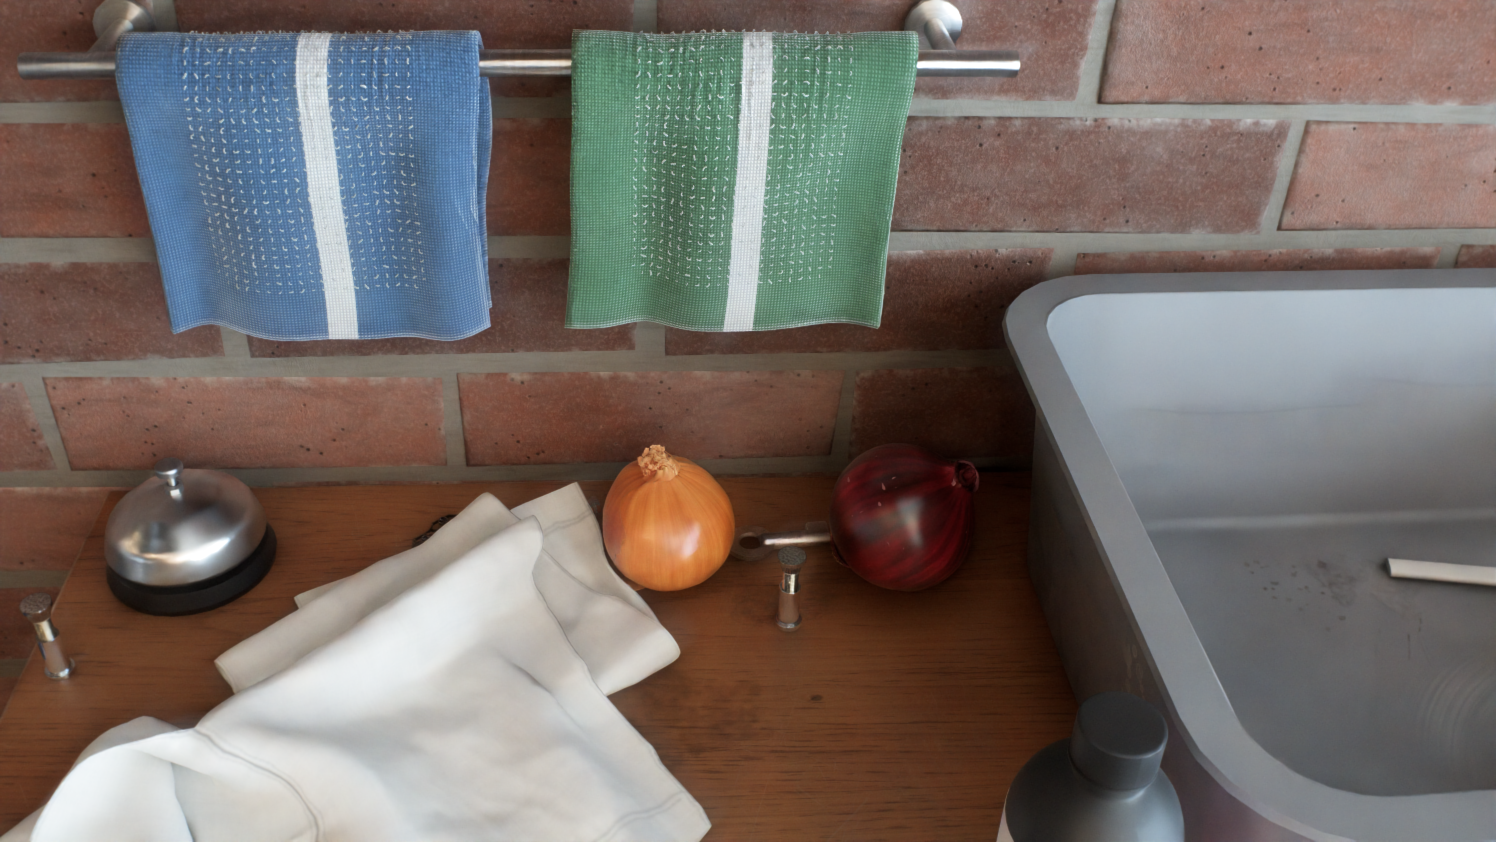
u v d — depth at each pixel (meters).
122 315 0.727
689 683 0.677
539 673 0.661
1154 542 0.768
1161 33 0.675
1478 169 0.734
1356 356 0.732
